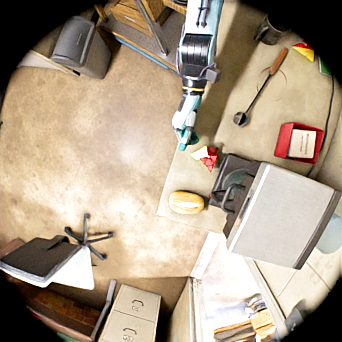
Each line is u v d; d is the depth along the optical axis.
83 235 1.599
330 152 0.539
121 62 1.329
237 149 0.569
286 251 0.318
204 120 0.555
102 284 1.867
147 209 1.612
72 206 1.657
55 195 1.642
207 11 0.302
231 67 0.511
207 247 1.659
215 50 0.362
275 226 0.307
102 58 1.205
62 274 1.303
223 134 0.561
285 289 0.544
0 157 1.592
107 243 1.727
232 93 0.530
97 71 1.213
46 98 1.428
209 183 0.602
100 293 1.905
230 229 0.372
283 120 0.537
